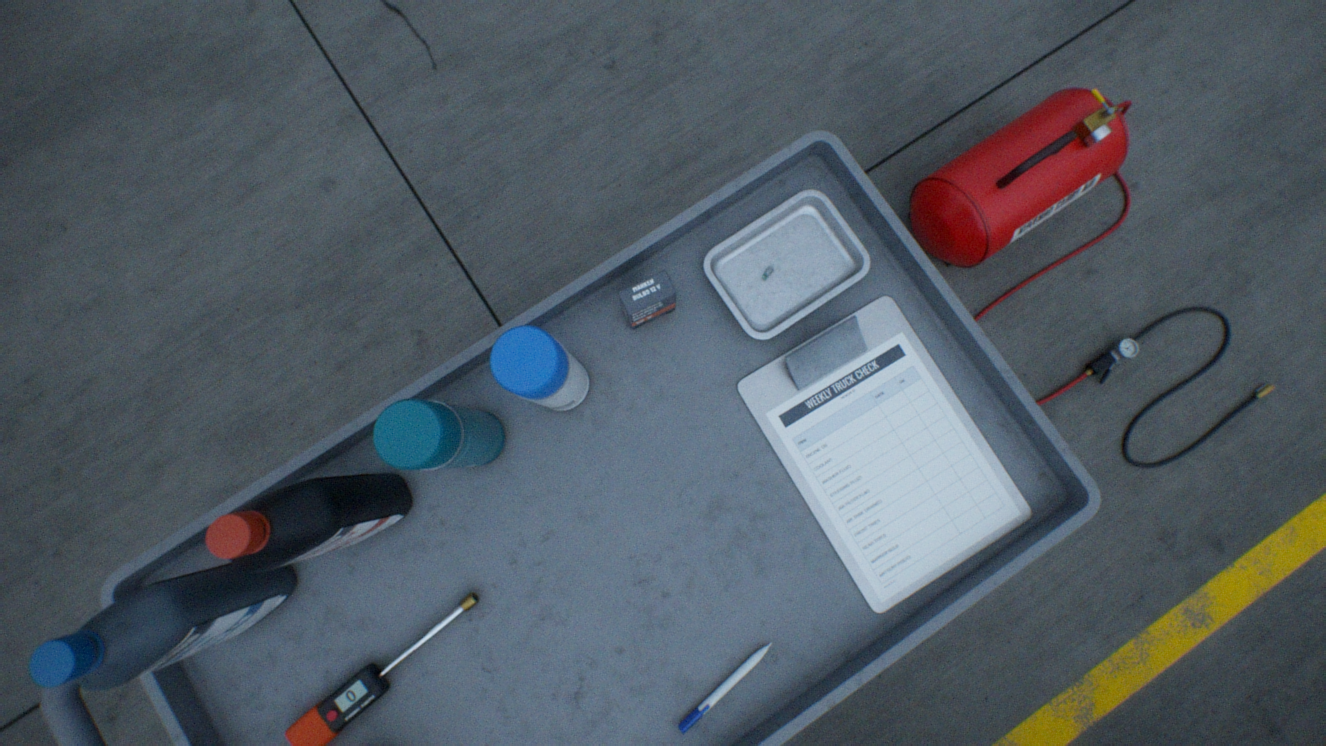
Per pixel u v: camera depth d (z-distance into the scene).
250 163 1.589
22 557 1.452
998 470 0.705
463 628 0.679
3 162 1.583
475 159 1.597
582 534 0.694
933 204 1.375
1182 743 1.422
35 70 1.618
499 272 1.557
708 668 0.676
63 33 1.632
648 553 0.692
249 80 1.620
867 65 1.643
